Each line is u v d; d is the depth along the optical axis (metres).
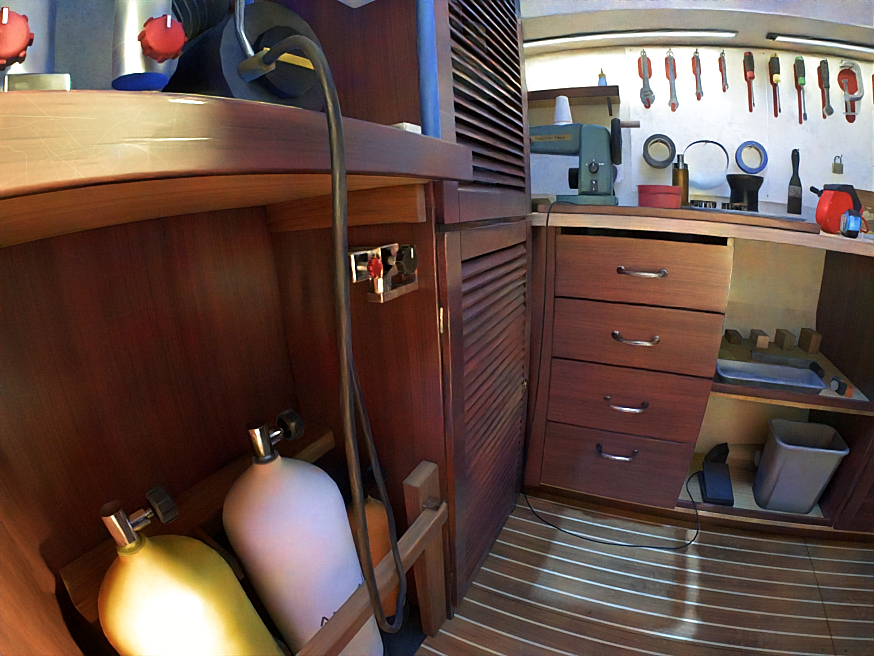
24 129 0.080
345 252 0.219
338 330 0.233
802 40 0.668
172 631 0.257
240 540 0.404
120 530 0.271
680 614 0.672
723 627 0.601
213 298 0.564
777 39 0.718
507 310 0.757
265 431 0.437
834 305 0.848
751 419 1.053
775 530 0.804
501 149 0.807
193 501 0.506
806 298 0.988
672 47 0.971
